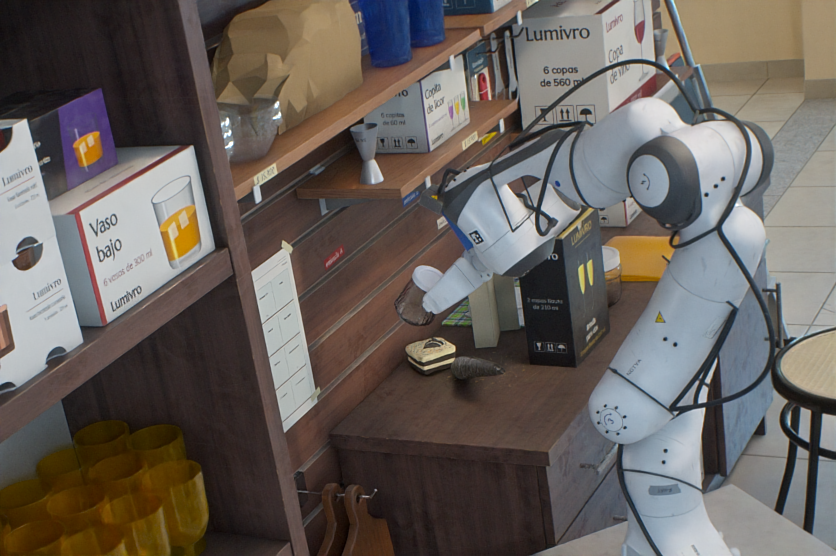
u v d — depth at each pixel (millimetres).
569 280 2796
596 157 2121
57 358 1668
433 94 2684
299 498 2736
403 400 2876
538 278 2815
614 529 2529
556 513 2681
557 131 2209
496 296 3049
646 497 2257
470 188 2325
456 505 2758
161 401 2082
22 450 2118
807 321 4479
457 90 2762
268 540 2097
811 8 6254
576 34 3210
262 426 2012
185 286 1831
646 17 3387
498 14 2702
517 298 3172
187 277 1833
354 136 2560
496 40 3291
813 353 3242
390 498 2827
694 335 2090
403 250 3005
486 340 3014
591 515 2830
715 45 6856
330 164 2742
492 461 2654
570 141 2181
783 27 6675
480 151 3300
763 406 3804
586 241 2843
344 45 2338
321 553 2693
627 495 2279
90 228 1695
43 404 1630
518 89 3117
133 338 1753
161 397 2078
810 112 6253
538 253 2349
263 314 2590
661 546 2268
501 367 2739
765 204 5405
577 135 2168
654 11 4121
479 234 2352
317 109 2306
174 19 1785
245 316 1942
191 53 1800
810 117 6194
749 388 2015
